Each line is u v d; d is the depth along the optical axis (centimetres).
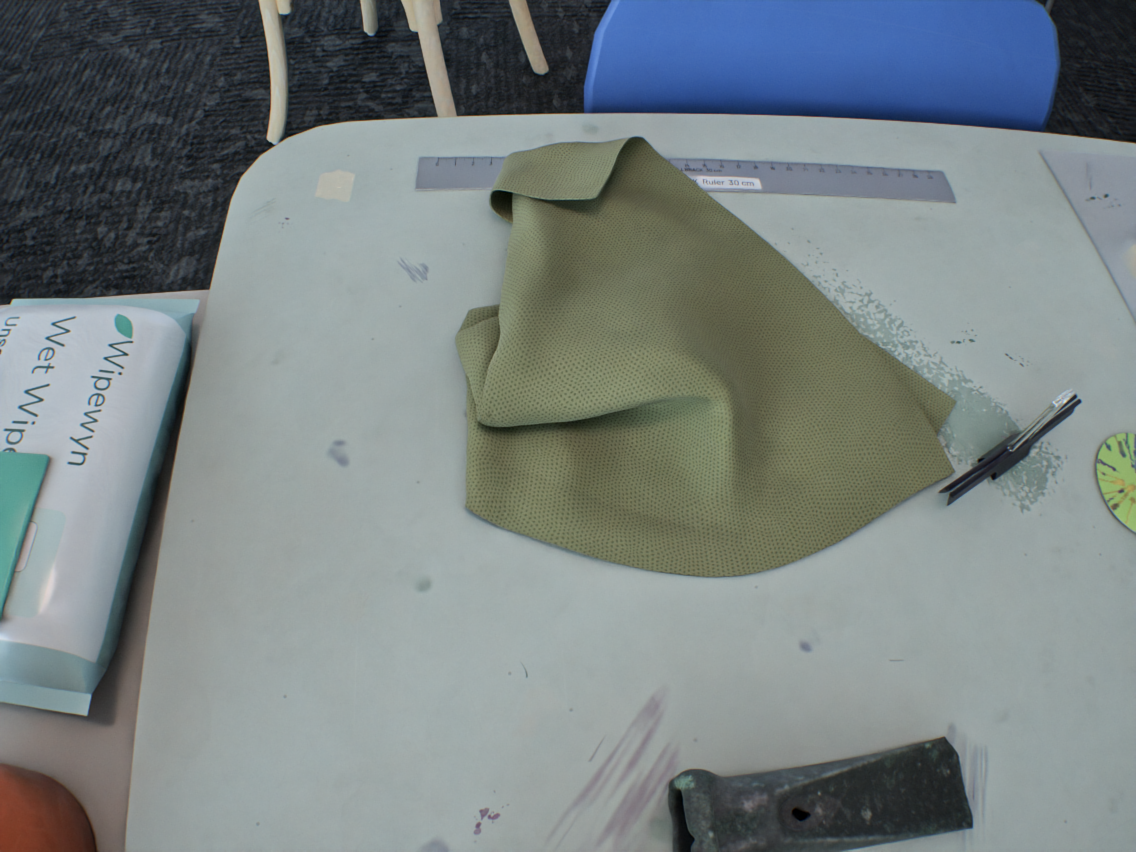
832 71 47.6
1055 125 154.7
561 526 32.1
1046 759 27.8
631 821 26.9
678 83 47.5
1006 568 32.0
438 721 28.6
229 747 27.7
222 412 35.0
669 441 34.4
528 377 32.8
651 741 28.4
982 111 49.3
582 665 29.8
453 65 154.7
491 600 31.0
